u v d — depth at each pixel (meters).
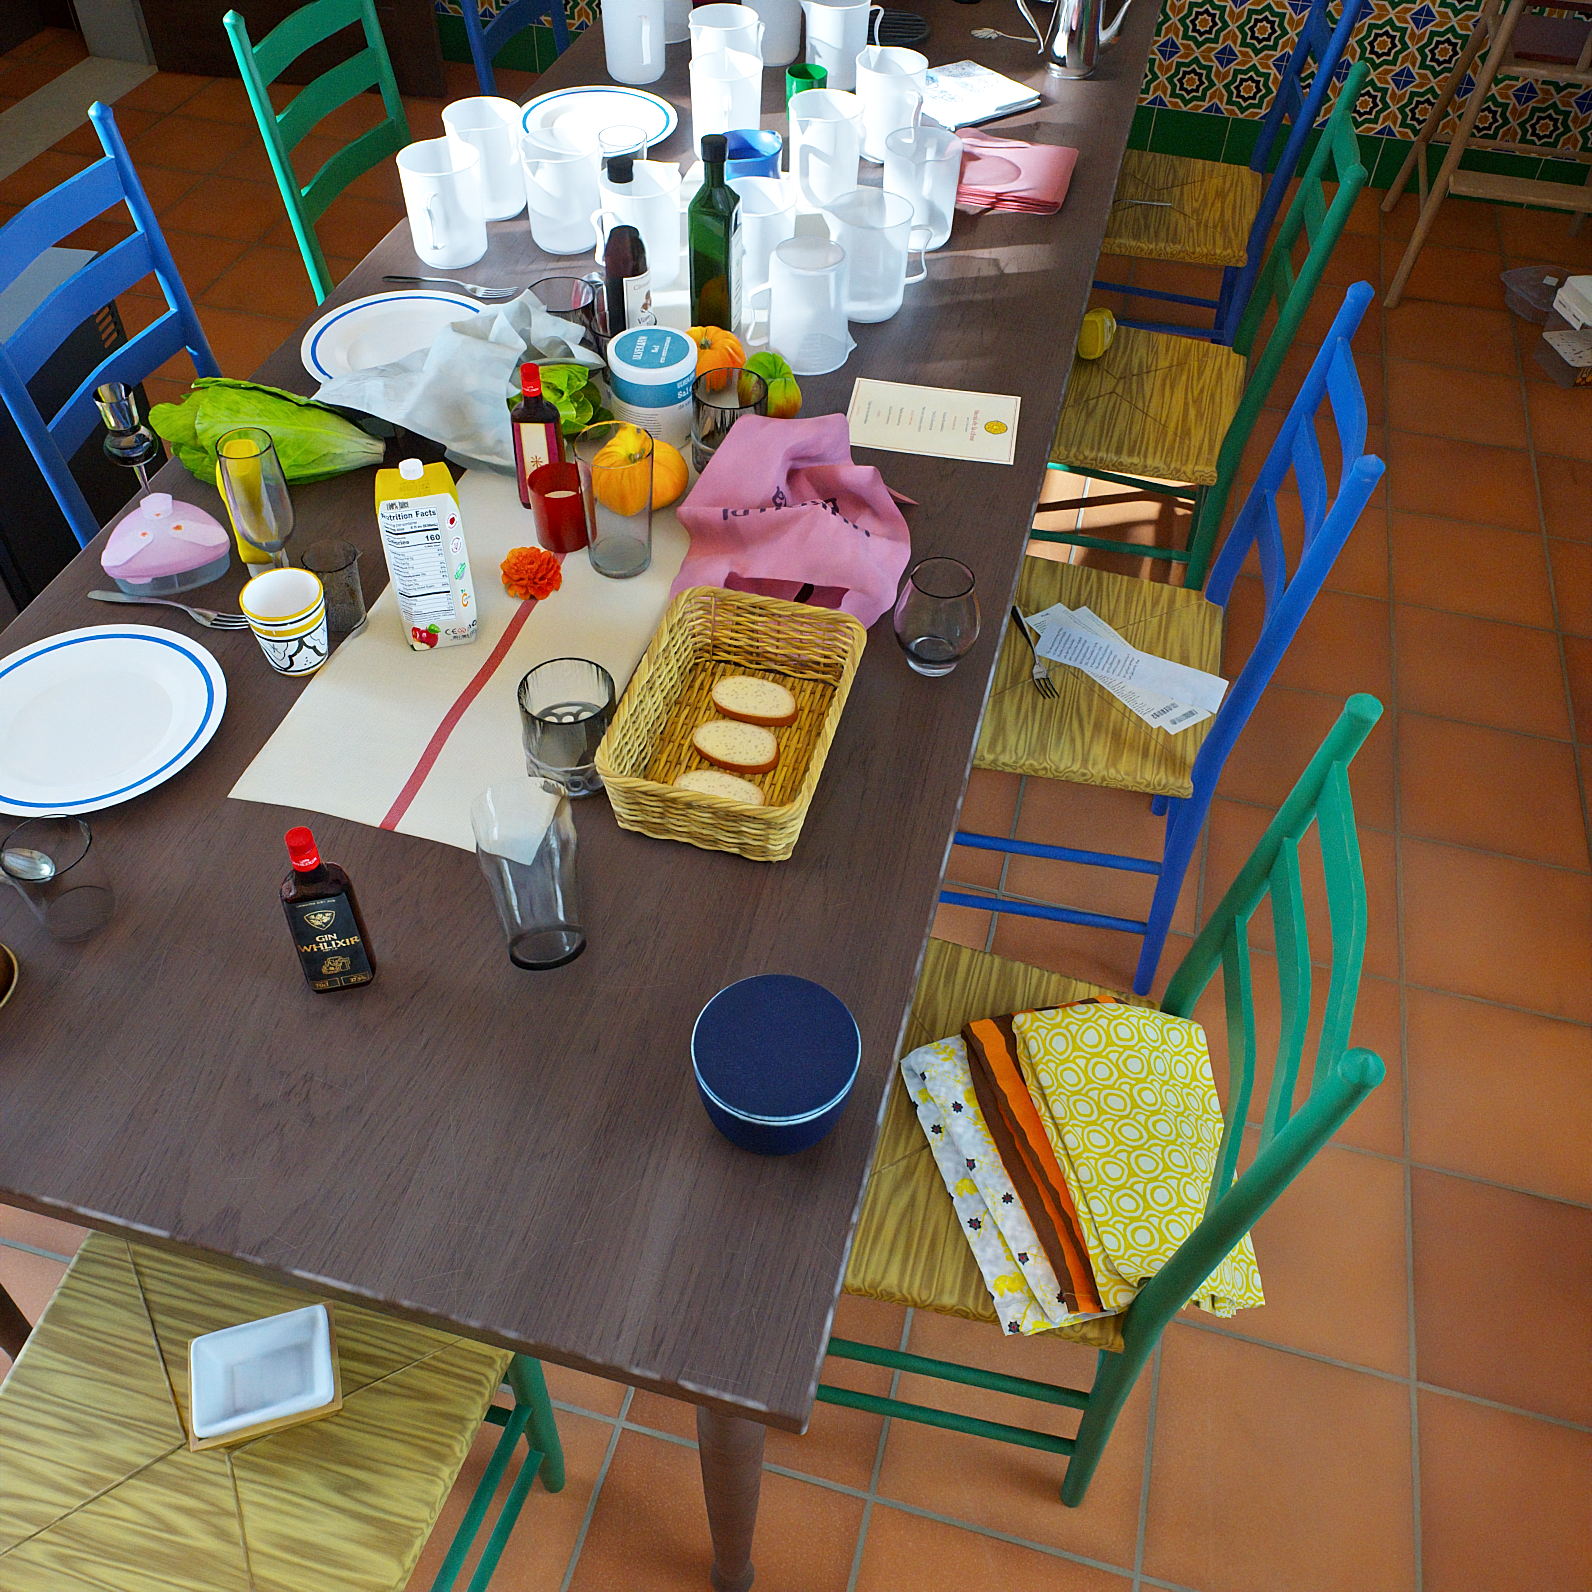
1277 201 2.680
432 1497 1.234
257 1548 1.202
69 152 3.935
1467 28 3.644
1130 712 1.899
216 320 3.362
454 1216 1.086
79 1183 1.098
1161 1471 1.686
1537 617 2.745
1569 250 3.747
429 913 1.278
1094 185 2.276
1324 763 1.267
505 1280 1.054
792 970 1.245
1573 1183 1.947
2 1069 1.163
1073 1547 1.629
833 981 1.238
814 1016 1.100
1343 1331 1.803
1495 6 3.375
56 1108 1.140
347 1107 1.146
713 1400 1.008
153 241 2.081
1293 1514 1.658
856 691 1.482
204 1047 1.180
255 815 1.350
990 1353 1.775
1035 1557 1.621
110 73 4.294
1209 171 2.996
